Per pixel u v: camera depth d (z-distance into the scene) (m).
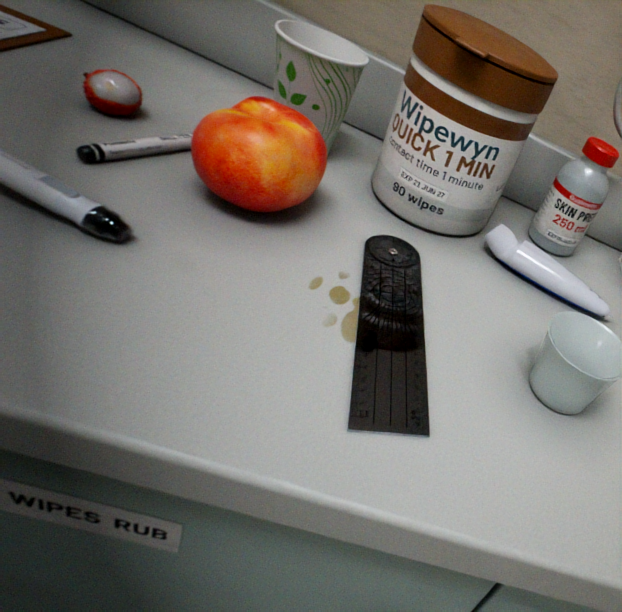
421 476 0.287
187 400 0.260
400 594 0.327
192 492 0.250
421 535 0.267
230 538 0.295
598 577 0.291
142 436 0.237
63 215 0.303
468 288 0.452
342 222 0.441
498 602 0.330
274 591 0.328
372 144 0.588
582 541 0.303
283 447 0.264
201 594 0.333
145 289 0.299
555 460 0.342
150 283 0.304
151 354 0.270
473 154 0.449
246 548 0.300
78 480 0.267
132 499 0.275
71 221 0.312
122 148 0.370
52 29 0.462
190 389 0.265
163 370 0.266
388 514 0.262
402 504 0.269
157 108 0.446
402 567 0.308
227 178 0.352
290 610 0.342
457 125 0.431
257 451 0.256
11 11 0.454
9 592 0.337
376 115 0.589
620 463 0.369
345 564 0.308
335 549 0.299
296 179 0.375
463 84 0.412
